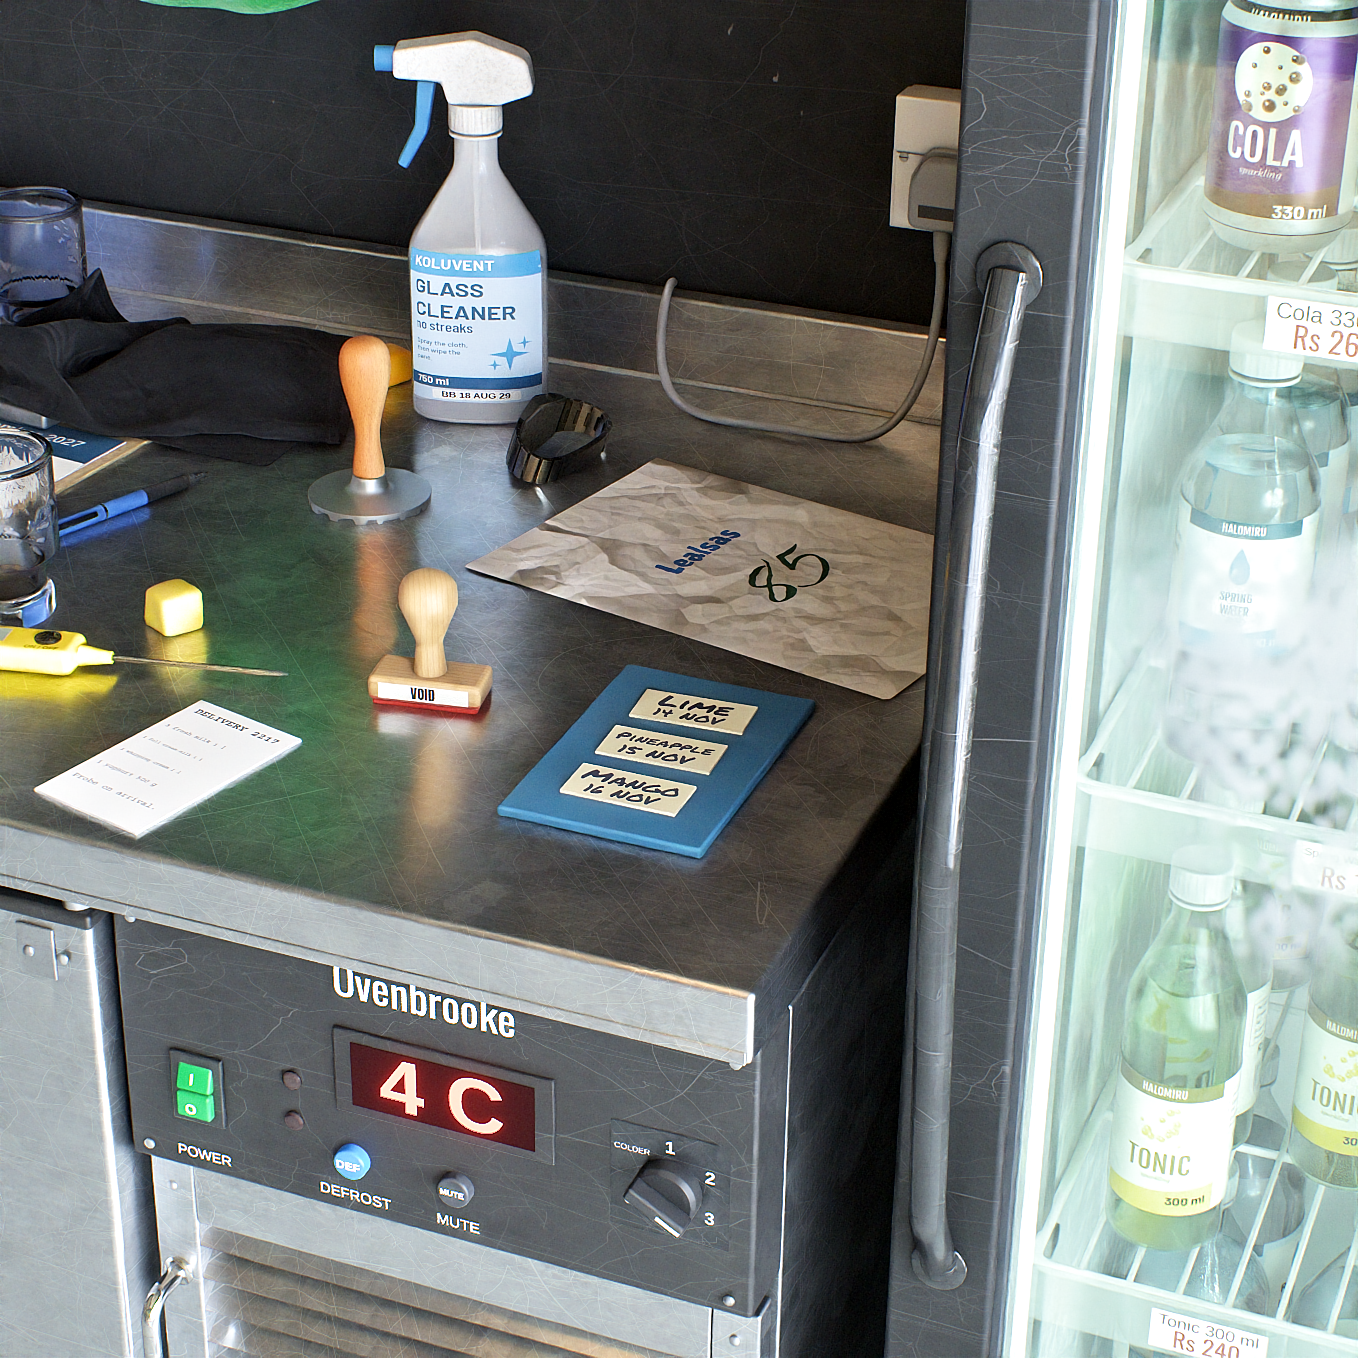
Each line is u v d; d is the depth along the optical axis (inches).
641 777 57.32
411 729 59.57
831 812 56.78
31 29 81.37
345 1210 58.52
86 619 63.89
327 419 73.65
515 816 56.30
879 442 73.52
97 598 64.84
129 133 81.63
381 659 60.94
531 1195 55.87
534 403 71.28
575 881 54.35
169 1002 57.31
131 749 58.51
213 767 57.89
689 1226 54.66
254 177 80.69
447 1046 55.03
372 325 79.92
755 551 67.45
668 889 54.14
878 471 71.86
